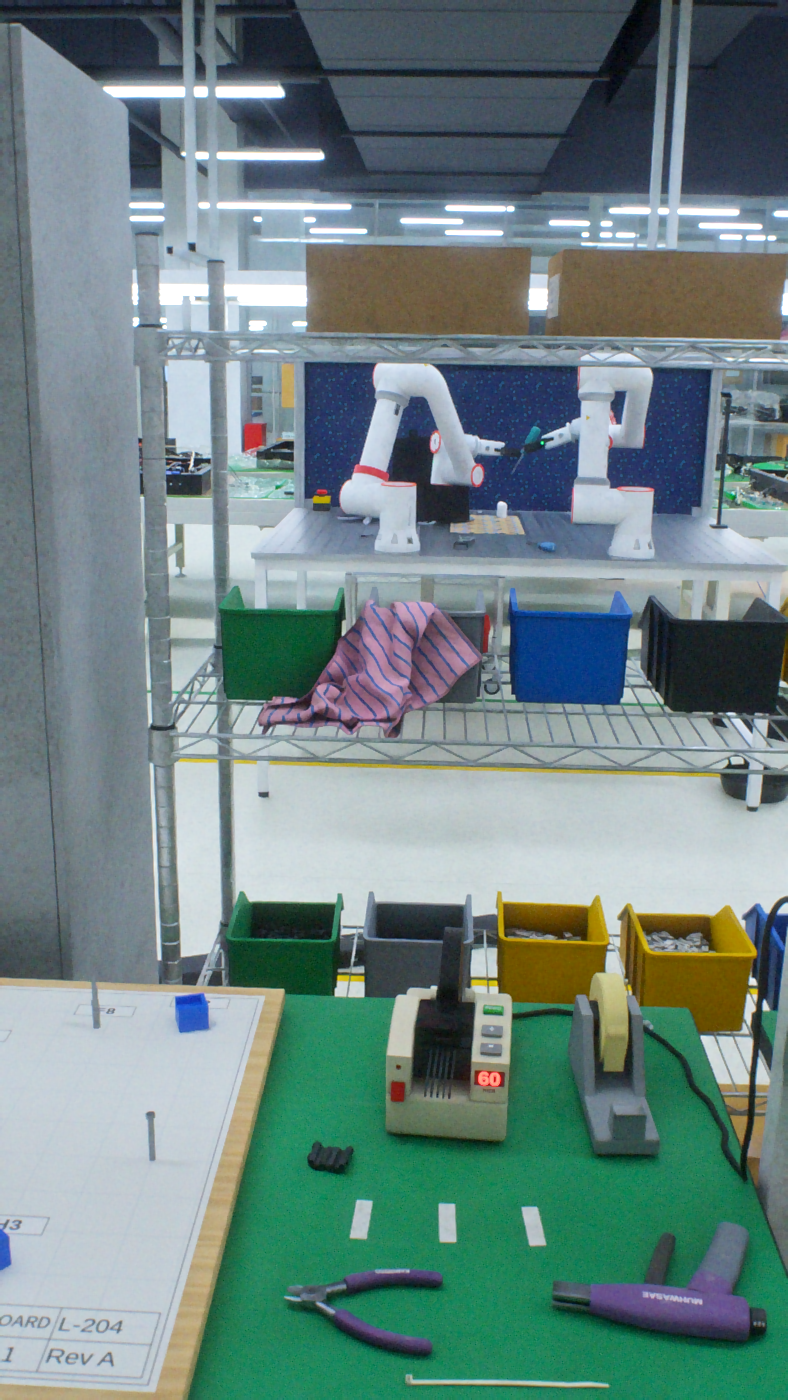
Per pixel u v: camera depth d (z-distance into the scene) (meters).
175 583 8.130
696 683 1.549
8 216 1.297
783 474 6.749
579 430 4.402
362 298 1.439
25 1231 1.015
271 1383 0.906
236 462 7.765
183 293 6.119
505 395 5.065
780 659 1.538
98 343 1.568
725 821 4.115
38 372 1.340
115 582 1.686
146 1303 0.940
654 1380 0.913
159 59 14.328
